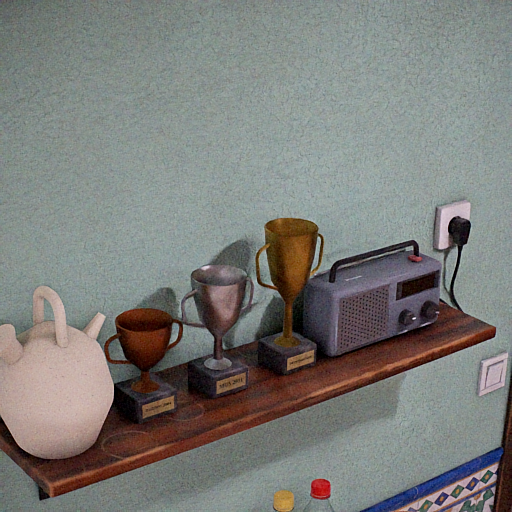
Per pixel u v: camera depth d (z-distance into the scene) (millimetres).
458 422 2429
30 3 1522
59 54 1576
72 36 1579
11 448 1621
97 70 1622
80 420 1548
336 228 2018
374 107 1985
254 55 1788
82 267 1712
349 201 2017
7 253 1624
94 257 1720
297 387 1819
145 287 1797
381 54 1956
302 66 1856
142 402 1686
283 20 1802
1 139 1561
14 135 1572
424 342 1983
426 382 2315
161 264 1803
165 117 1721
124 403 1717
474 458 2512
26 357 1538
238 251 1894
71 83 1603
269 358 1874
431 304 1996
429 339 1995
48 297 1541
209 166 1802
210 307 1729
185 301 1722
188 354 1896
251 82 1801
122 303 1779
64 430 1547
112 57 1631
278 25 1799
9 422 1561
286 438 2107
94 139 1656
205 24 1712
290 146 1893
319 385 1827
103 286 1747
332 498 2246
